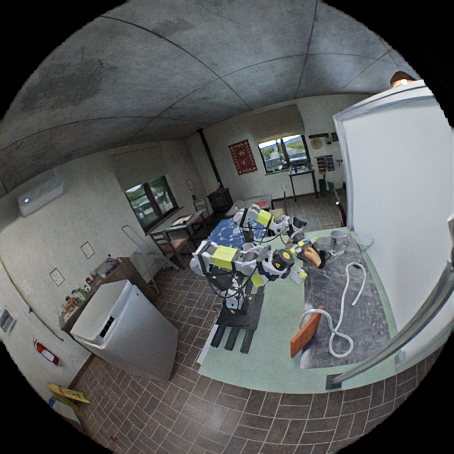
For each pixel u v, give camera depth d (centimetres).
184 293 225.9
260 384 34.7
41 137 50.6
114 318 85.8
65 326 83.9
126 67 56.5
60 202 133.2
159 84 107.8
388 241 40.6
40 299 81.2
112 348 68.1
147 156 297.1
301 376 31.9
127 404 62.6
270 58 97.2
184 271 282.5
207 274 53.6
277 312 62.2
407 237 26.5
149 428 39.2
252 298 70.2
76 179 156.9
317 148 321.8
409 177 20.8
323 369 30.3
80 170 161.9
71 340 102.3
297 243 67.8
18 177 50.6
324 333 42.9
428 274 13.5
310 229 257.7
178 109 199.2
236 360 47.2
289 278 77.7
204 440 34.1
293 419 40.6
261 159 399.2
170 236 346.7
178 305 204.9
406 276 25.7
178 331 161.3
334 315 47.3
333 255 76.9
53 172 115.6
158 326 127.7
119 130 168.0
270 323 58.4
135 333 95.2
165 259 267.5
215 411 64.2
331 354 33.8
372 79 82.8
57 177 115.0
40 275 91.6
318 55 74.5
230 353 50.9
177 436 36.1
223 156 428.2
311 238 65.9
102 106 89.7
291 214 336.4
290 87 194.6
